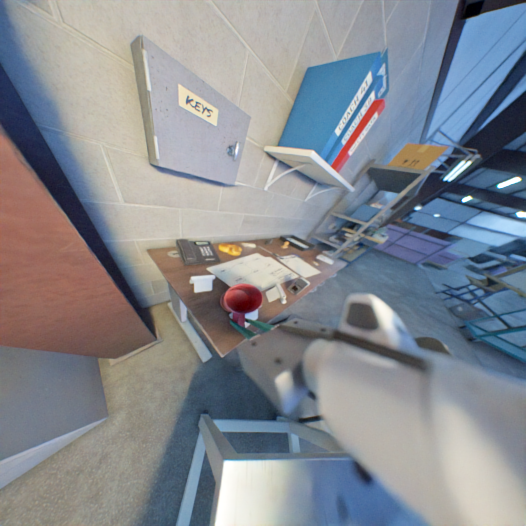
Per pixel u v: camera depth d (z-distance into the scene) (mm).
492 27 1095
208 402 721
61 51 268
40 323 269
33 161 332
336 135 530
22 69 261
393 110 968
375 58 395
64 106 309
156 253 679
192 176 561
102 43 283
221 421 564
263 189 839
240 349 151
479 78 1638
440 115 1807
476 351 1675
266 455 284
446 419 54
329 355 96
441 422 54
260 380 123
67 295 249
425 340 549
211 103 380
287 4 376
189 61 357
